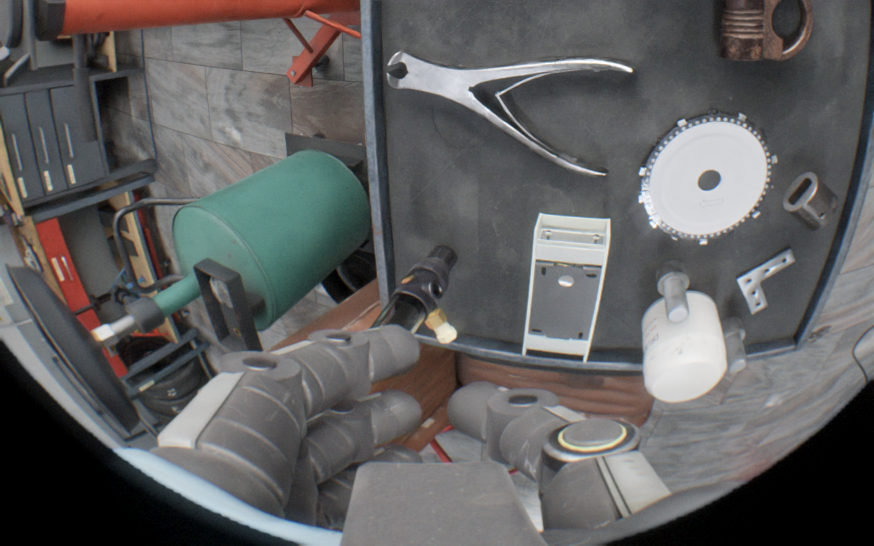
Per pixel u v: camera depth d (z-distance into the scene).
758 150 0.295
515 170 0.371
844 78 0.271
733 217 0.300
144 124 1.875
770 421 0.819
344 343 0.110
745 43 0.275
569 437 0.073
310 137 1.348
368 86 0.398
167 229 1.876
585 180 0.350
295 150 1.337
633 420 0.619
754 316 0.288
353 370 0.101
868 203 0.835
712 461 0.881
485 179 0.381
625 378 0.648
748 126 0.300
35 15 0.386
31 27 0.350
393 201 0.414
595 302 0.315
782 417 0.794
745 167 0.299
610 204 0.343
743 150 0.300
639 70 0.335
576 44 0.352
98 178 1.496
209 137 1.679
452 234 0.393
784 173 0.289
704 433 0.945
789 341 0.262
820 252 0.268
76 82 0.460
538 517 1.167
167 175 1.825
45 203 1.273
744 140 0.300
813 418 0.672
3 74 1.313
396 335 0.127
